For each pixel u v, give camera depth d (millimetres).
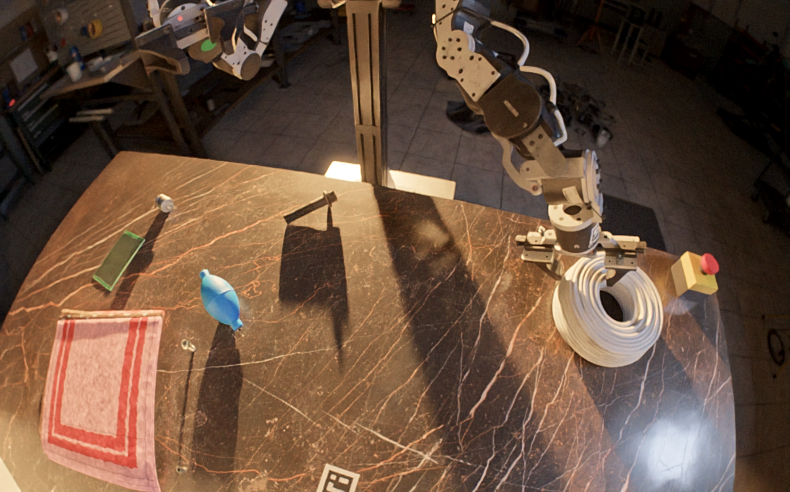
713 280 392
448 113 2143
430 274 458
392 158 1848
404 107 2209
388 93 2338
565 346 393
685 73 4019
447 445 322
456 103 2268
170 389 334
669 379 351
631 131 2280
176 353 366
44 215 1572
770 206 1619
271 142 1947
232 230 496
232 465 290
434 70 2643
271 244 481
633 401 338
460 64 348
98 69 882
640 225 1605
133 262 449
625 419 325
